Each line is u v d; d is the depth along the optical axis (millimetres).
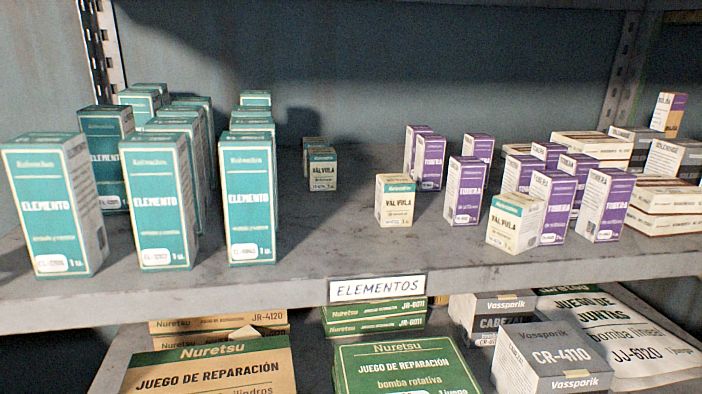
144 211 348
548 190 415
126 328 715
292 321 744
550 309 756
